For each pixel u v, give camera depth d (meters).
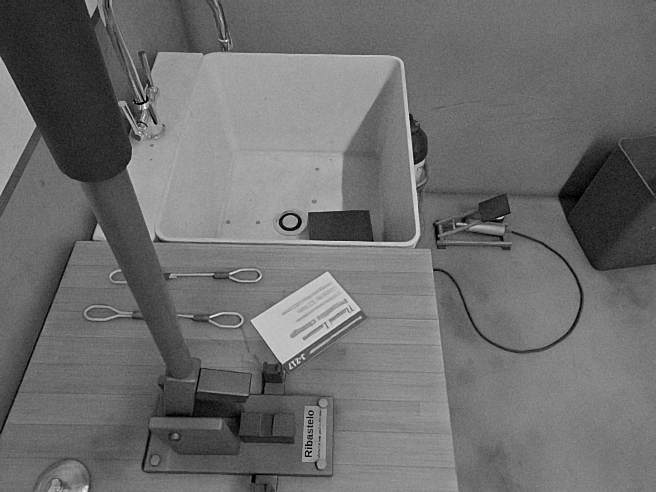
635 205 1.596
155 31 1.222
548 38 1.469
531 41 1.478
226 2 1.400
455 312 1.754
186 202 1.047
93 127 0.191
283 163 1.411
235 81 1.248
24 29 0.153
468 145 1.834
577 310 1.760
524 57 1.523
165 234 0.930
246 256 0.816
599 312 1.756
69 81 0.172
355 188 1.358
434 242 1.924
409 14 1.415
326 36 1.479
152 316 0.334
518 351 1.664
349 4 1.395
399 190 1.088
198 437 0.546
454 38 1.474
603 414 1.558
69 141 0.192
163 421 0.521
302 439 0.639
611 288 1.811
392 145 1.221
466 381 1.614
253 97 1.285
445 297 1.788
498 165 1.918
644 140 1.671
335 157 1.424
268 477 0.617
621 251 1.739
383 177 1.344
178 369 0.422
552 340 1.696
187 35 1.481
